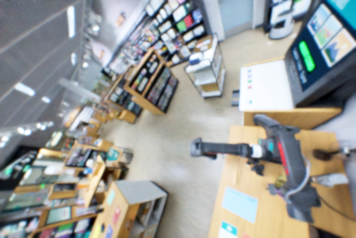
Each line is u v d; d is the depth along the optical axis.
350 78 0.283
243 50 2.283
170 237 1.355
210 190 1.389
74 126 6.386
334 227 0.320
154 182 2.022
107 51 4.808
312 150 0.456
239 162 0.647
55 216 1.705
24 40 1.758
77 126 6.515
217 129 1.784
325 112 0.432
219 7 2.294
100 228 1.052
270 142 0.527
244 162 0.629
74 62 4.875
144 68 2.239
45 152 5.082
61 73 4.304
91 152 3.634
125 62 5.245
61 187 4.349
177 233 1.333
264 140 0.566
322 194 0.375
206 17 2.416
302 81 0.454
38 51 2.247
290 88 0.567
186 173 1.732
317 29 0.382
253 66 0.823
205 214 1.270
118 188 1.291
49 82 3.806
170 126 2.526
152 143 2.635
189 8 2.222
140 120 3.628
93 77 6.259
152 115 3.272
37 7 1.566
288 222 0.397
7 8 1.213
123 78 3.443
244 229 0.472
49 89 4.221
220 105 1.969
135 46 3.998
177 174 1.820
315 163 0.430
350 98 0.377
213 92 2.034
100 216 1.225
